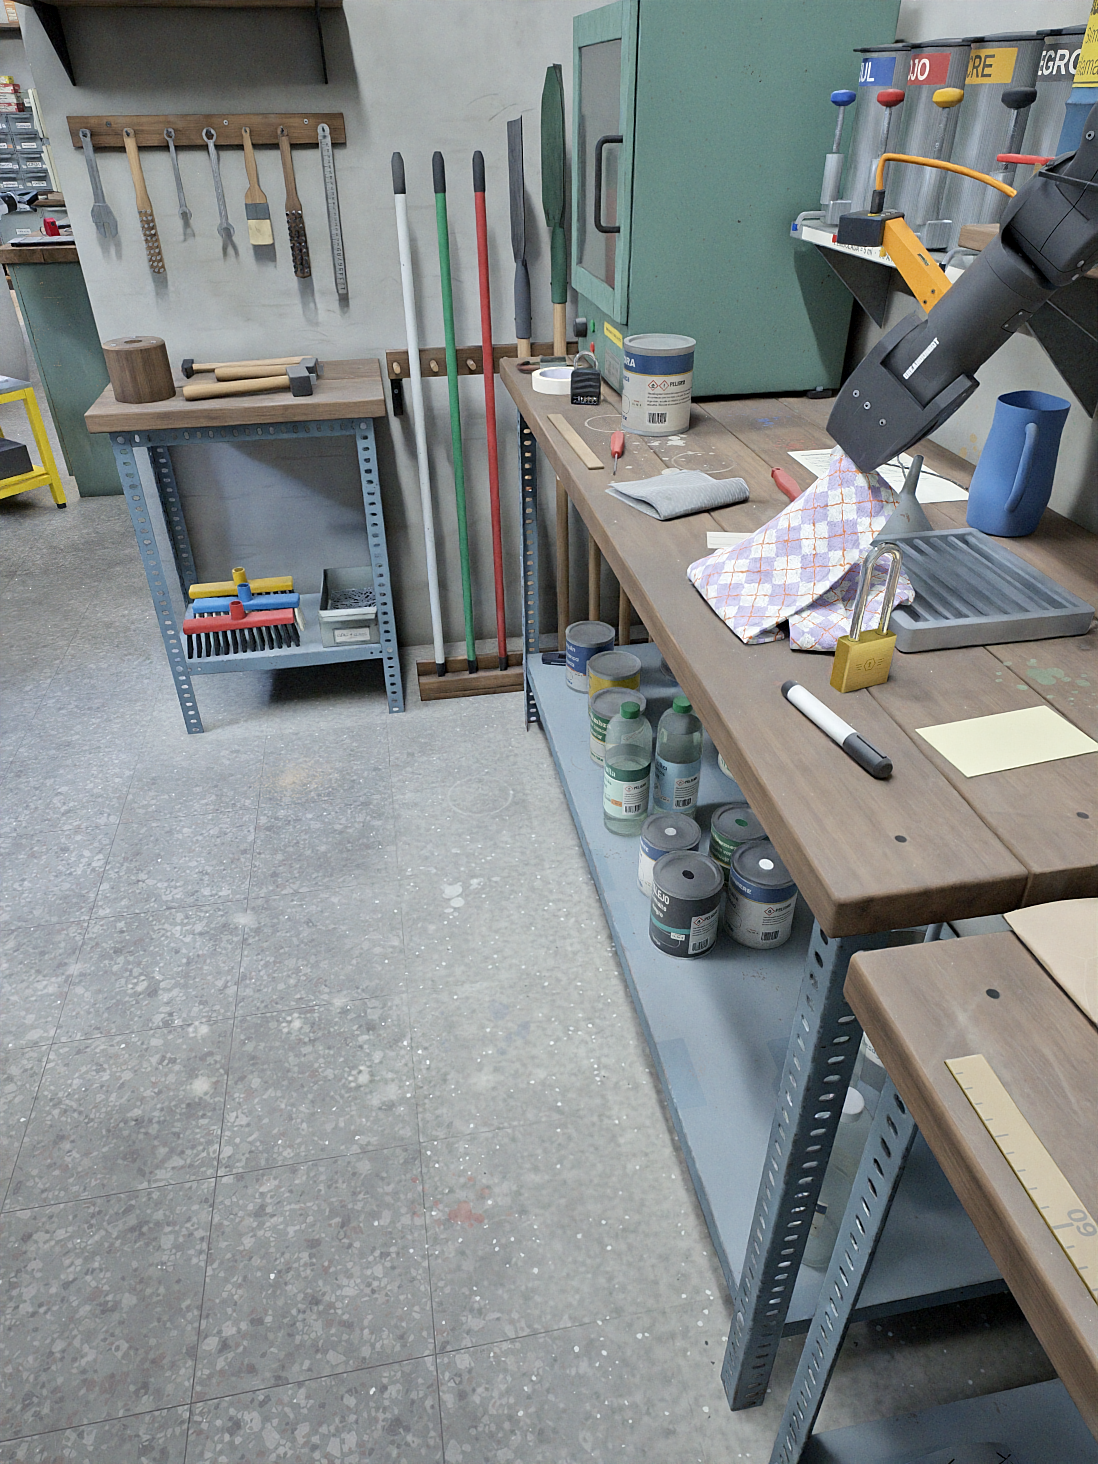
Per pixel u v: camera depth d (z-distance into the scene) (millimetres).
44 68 1910
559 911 1863
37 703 2524
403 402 2391
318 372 2144
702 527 1178
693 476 1308
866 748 746
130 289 2149
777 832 722
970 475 1331
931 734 791
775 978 1459
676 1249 1315
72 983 1722
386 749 2333
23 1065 1576
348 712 2475
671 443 1461
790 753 772
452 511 2570
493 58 2034
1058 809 710
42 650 2768
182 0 1766
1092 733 793
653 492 1212
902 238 823
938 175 1133
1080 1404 432
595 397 1641
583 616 2819
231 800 2168
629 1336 1224
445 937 1809
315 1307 1256
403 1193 1386
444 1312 1250
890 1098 649
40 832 2078
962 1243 1120
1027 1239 464
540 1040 1609
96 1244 1328
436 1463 1112
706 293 1549
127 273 2130
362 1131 1470
